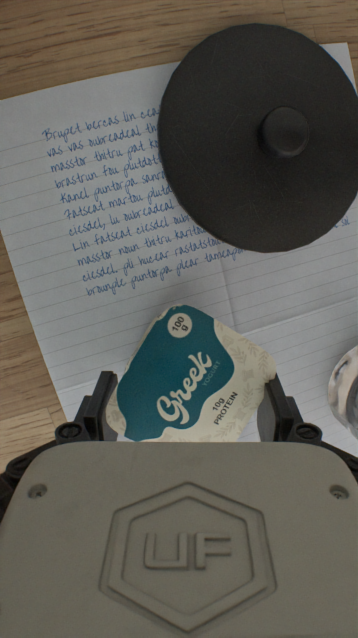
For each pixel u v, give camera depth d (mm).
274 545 85
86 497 98
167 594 74
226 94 183
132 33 179
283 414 154
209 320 165
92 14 173
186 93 180
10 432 208
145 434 168
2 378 201
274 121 177
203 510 96
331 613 69
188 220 205
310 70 190
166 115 181
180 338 164
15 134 177
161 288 210
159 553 84
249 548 85
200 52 178
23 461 135
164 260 207
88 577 76
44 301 197
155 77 186
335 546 85
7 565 79
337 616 69
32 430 211
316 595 73
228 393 175
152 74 185
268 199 199
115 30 177
